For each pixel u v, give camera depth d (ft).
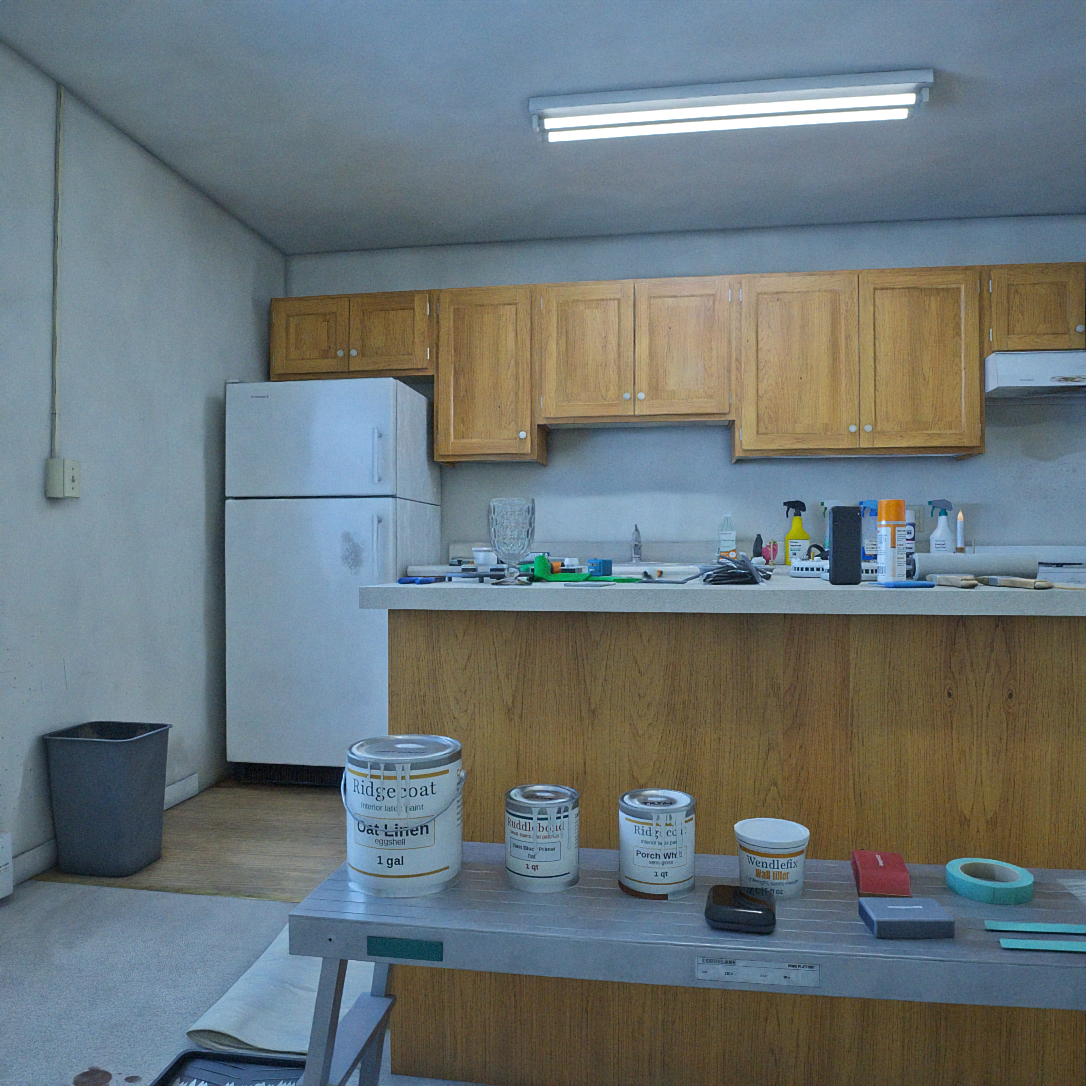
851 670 4.619
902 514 5.210
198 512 11.049
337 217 11.965
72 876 8.092
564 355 11.757
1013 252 11.812
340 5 7.228
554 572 6.819
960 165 10.238
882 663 4.593
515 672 4.911
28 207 8.025
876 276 11.095
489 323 11.917
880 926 3.321
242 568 11.035
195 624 10.979
